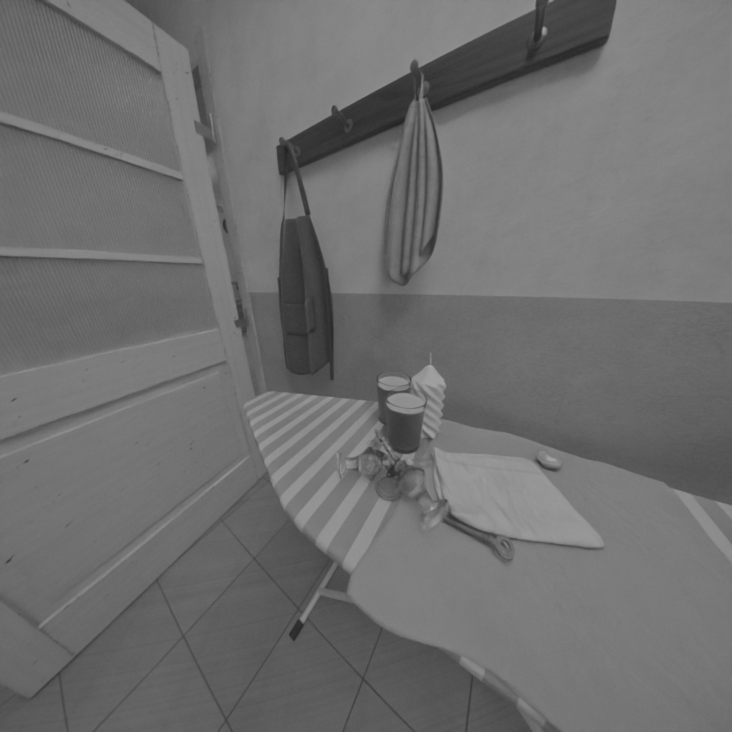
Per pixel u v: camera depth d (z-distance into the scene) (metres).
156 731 0.549
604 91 0.327
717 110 0.275
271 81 0.648
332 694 0.618
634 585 0.213
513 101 0.388
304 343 0.870
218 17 0.680
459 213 0.492
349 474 0.369
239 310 5.095
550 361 0.480
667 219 0.332
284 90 0.634
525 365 0.510
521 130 0.395
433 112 0.459
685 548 0.240
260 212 0.849
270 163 0.748
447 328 0.587
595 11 0.295
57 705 0.574
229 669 0.664
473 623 0.198
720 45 0.256
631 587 0.212
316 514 0.305
